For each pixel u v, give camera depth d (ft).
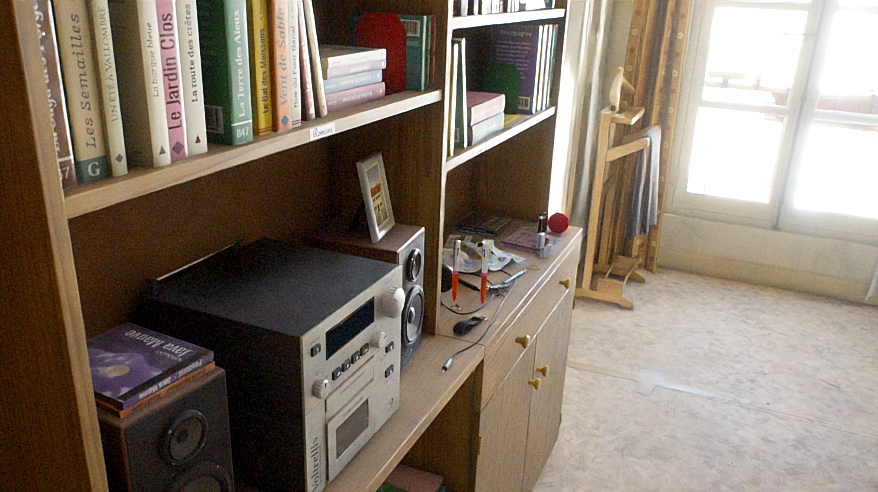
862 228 11.898
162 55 2.275
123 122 2.306
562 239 6.653
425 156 4.380
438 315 4.748
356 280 3.427
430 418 3.949
